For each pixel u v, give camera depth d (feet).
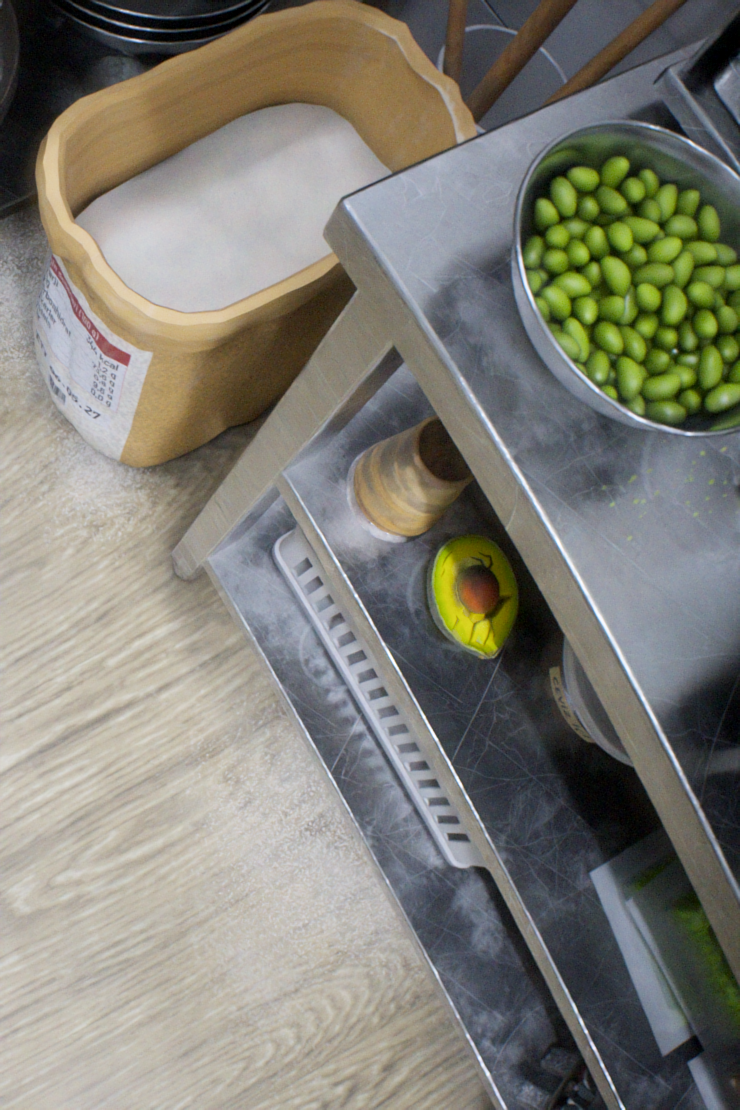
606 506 1.669
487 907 3.708
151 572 4.488
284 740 4.369
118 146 3.476
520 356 1.713
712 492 1.675
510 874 2.679
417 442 2.482
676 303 1.560
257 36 3.266
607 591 1.644
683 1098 2.563
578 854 2.687
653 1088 2.570
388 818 3.767
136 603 4.465
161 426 3.987
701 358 1.571
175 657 4.427
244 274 3.702
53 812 4.317
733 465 1.684
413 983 4.193
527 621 2.798
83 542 4.508
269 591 3.909
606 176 1.632
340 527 2.840
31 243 4.741
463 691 2.764
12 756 4.355
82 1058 4.144
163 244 3.683
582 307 1.600
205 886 4.266
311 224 3.764
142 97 3.256
